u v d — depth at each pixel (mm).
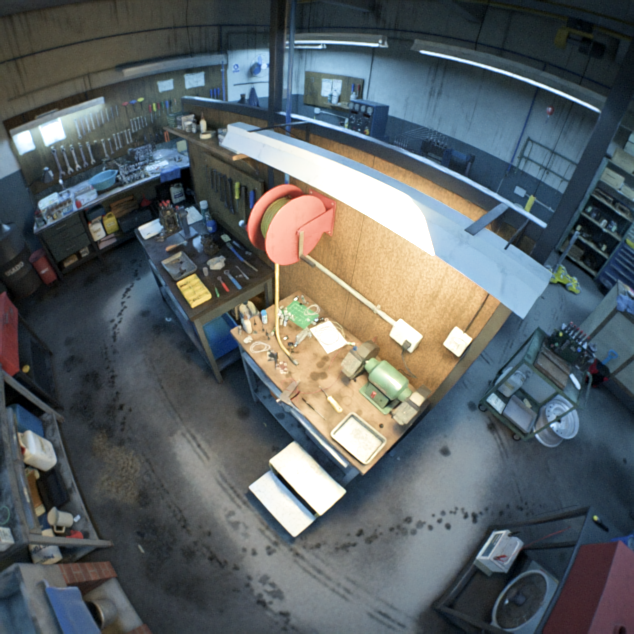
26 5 1108
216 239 2143
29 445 1279
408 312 1212
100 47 2018
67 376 2121
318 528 1646
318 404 1335
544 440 2054
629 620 392
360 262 1285
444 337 1120
